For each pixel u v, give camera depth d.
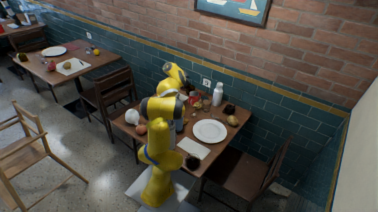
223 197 1.973
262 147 1.978
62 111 2.775
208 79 1.929
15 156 1.570
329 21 1.191
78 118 2.689
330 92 1.385
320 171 1.333
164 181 1.295
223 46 1.671
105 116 2.091
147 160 1.171
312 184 1.360
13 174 1.457
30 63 2.271
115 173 2.110
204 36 1.718
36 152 1.607
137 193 1.374
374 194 0.605
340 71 1.291
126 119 1.583
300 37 1.322
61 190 1.944
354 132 1.073
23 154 1.587
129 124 1.634
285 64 1.458
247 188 1.571
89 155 2.261
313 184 1.335
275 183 2.113
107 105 2.229
